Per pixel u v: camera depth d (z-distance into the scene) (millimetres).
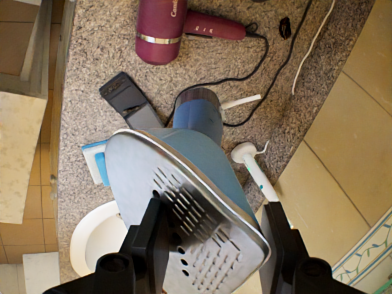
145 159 129
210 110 293
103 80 589
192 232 129
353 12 604
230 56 653
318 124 744
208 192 116
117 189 154
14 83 579
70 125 627
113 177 152
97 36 526
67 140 648
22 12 1152
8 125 591
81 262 957
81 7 480
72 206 786
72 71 552
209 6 561
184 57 618
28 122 606
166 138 146
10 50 1239
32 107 588
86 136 660
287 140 815
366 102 615
